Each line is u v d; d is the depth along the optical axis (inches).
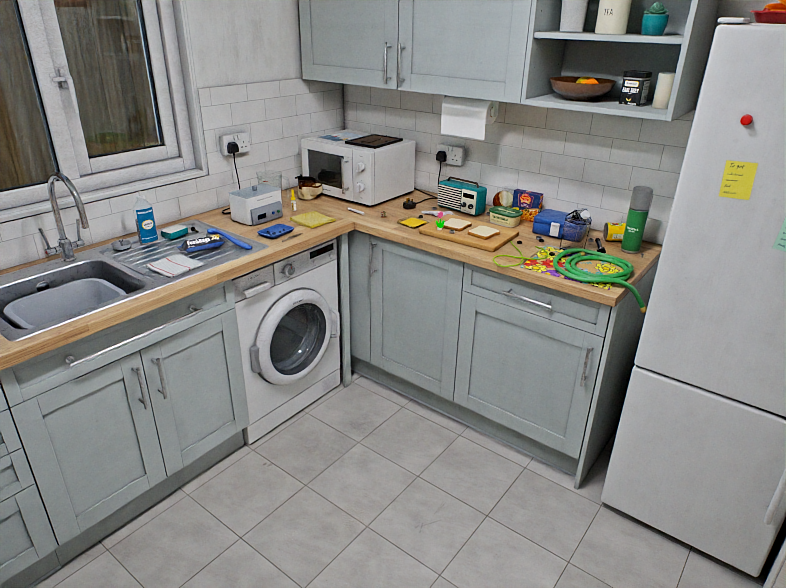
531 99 85.22
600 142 92.76
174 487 90.08
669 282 69.77
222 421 91.18
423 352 103.38
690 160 63.69
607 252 89.14
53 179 75.97
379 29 96.96
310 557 79.88
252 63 102.69
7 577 69.35
